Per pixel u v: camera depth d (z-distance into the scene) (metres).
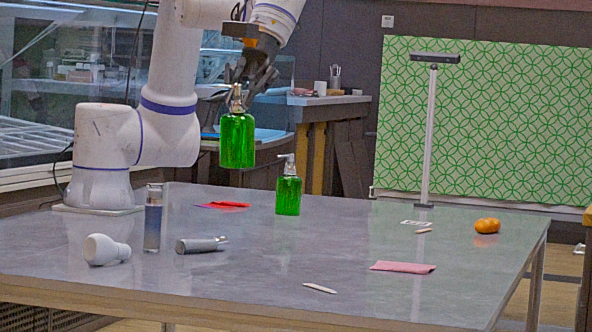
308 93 8.482
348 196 8.757
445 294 2.643
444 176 5.110
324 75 9.557
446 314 2.433
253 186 6.932
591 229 2.893
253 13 2.820
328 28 9.525
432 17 9.288
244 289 2.556
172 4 3.447
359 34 9.458
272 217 3.687
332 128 8.733
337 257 3.037
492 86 5.053
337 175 8.890
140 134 3.539
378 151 5.180
